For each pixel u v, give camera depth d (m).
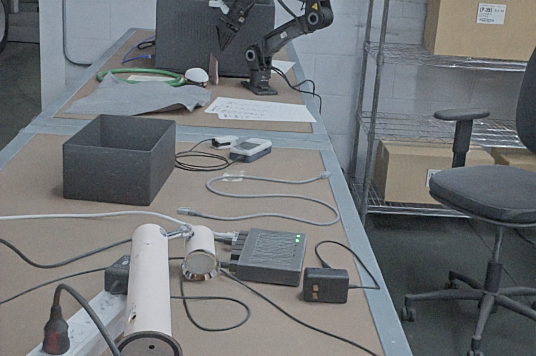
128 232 1.412
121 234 1.401
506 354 2.902
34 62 7.580
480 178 2.912
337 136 4.142
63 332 0.942
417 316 3.137
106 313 1.053
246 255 1.276
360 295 1.235
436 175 2.959
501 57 3.648
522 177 2.960
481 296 3.042
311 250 1.392
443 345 2.931
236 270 1.248
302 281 1.269
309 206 1.608
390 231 4.000
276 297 1.208
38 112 5.784
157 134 1.765
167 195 1.612
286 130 2.183
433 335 2.998
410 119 4.072
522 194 2.776
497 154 3.987
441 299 3.298
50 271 1.241
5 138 5.092
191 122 2.194
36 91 6.423
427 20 3.840
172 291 1.203
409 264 3.620
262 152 1.914
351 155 4.176
